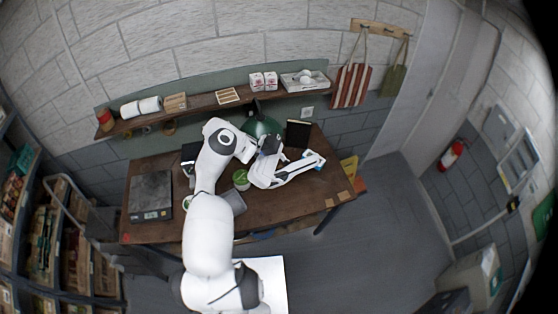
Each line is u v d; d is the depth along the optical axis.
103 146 1.088
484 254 0.577
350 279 1.350
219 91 0.971
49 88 0.636
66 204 0.965
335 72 1.077
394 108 1.535
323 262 1.498
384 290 1.199
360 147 1.827
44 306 0.328
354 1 0.725
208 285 0.323
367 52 0.918
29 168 0.669
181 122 1.098
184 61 0.847
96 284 0.969
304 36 0.870
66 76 0.650
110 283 1.155
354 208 1.808
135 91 0.886
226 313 0.334
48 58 0.519
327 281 1.376
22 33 0.305
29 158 0.709
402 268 1.293
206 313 0.329
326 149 1.197
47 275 0.525
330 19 0.805
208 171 0.583
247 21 0.764
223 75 0.936
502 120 0.564
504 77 0.458
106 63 0.711
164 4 0.609
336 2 0.731
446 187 1.395
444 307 0.610
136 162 1.210
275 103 1.150
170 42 0.754
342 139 1.637
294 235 1.697
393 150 2.214
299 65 0.977
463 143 1.122
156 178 1.071
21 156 0.600
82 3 0.434
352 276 1.366
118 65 0.747
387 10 0.758
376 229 1.623
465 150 1.105
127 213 0.962
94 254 1.131
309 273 1.447
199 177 0.584
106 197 1.549
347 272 1.400
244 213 0.963
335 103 1.182
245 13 0.732
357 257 1.477
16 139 0.694
